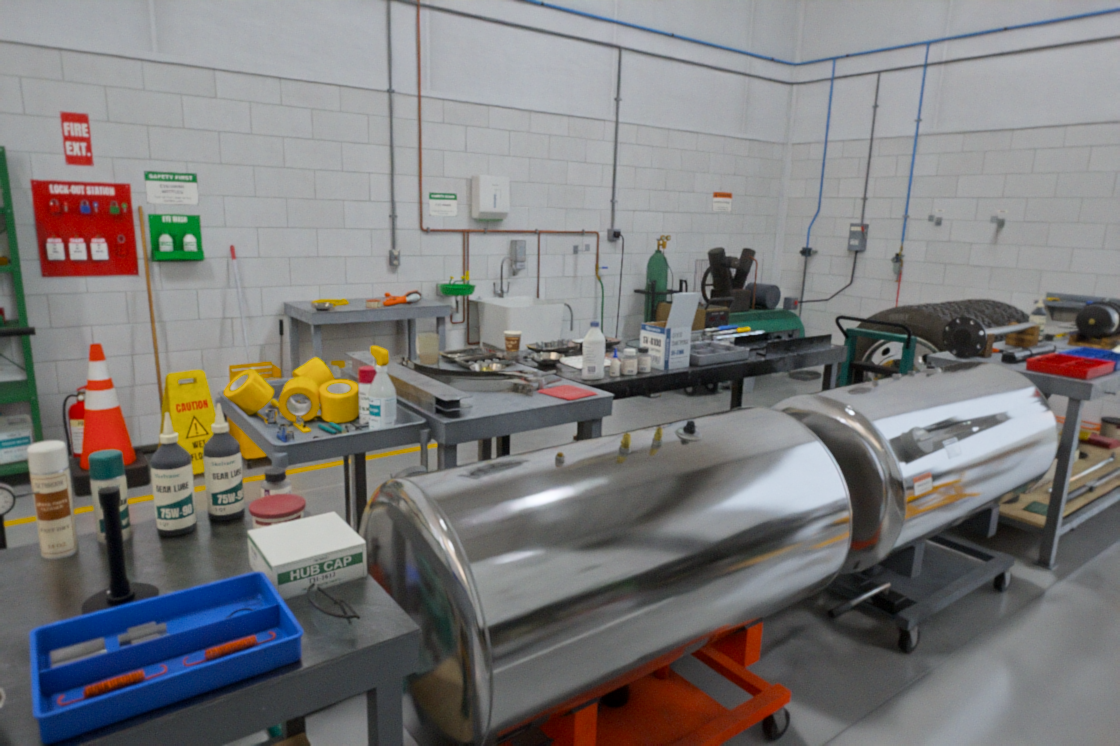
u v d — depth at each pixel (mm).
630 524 1717
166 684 1049
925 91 6802
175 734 1055
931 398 2735
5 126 4018
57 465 1455
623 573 1654
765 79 7646
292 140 4934
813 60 7672
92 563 1468
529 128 6034
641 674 1811
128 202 4425
